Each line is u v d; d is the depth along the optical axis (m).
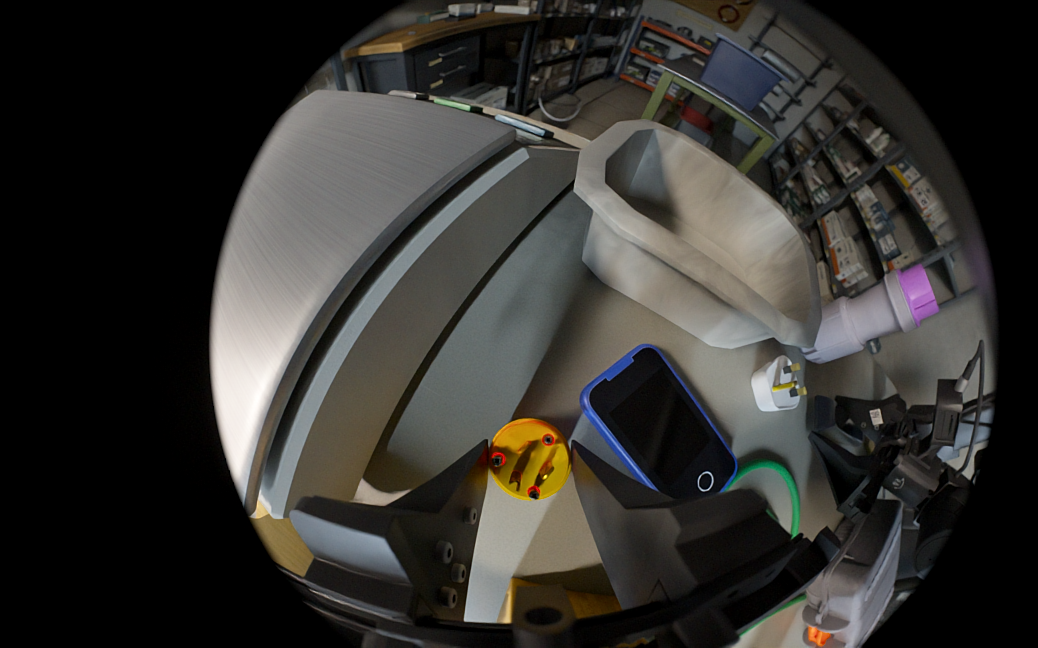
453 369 0.148
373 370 0.086
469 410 0.144
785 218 0.183
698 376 0.198
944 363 0.646
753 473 0.188
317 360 0.058
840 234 1.304
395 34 0.385
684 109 1.728
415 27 0.436
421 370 0.141
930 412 0.172
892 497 0.271
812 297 0.155
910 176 0.699
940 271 0.727
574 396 0.166
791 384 0.176
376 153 0.070
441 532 0.050
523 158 0.114
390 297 0.080
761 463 0.183
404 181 0.071
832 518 0.204
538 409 0.157
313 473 0.056
